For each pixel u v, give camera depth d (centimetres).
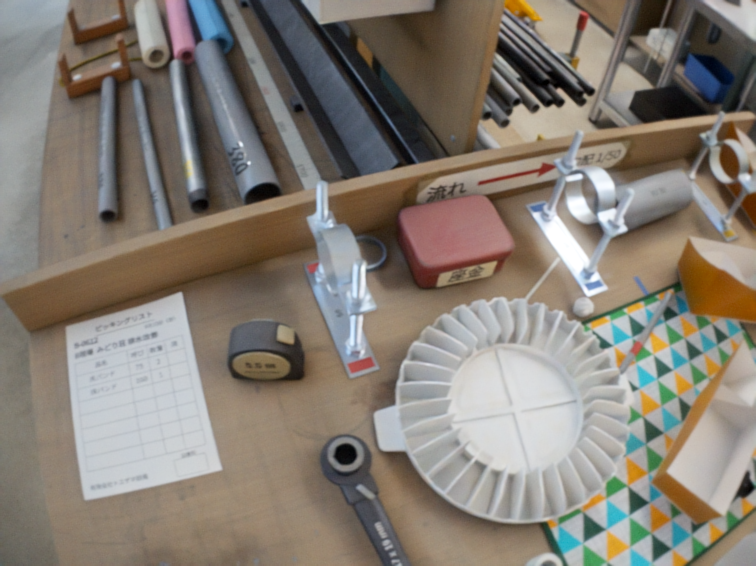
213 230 57.0
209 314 59.9
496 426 53.3
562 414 54.2
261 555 45.9
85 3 104.8
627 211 65.0
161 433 51.8
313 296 61.9
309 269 63.5
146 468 49.6
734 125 71.8
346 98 76.5
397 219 63.1
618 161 74.4
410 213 62.8
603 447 50.8
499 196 71.2
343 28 166.8
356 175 70.0
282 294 61.8
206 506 48.1
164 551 45.2
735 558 109.3
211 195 68.6
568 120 221.4
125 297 59.6
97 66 87.1
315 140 75.2
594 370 57.3
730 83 217.9
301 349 55.2
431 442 48.7
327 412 54.3
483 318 58.9
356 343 55.9
